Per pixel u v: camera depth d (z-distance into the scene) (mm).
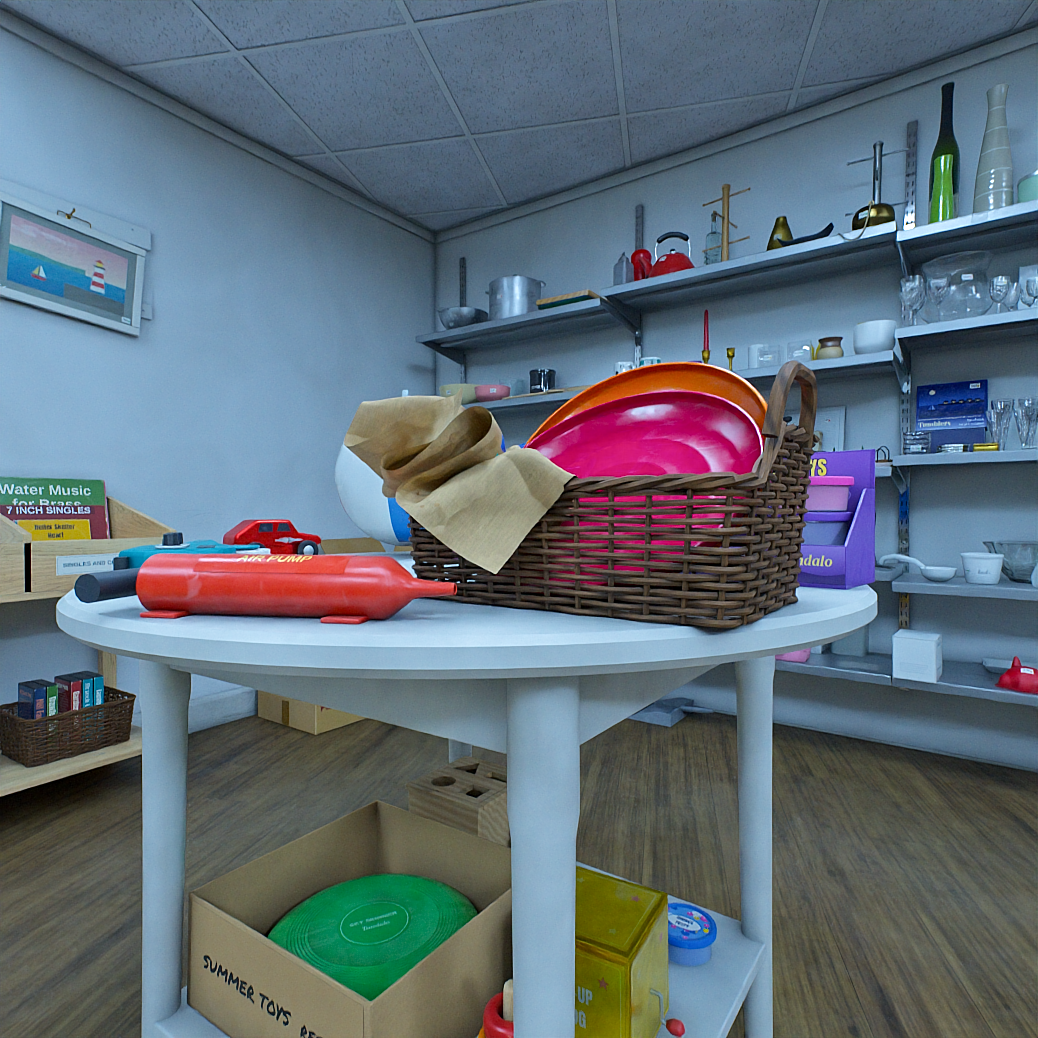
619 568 537
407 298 3409
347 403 3093
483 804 1005
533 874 466
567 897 472
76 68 2201
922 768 2147
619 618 479
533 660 416
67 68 2181
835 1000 1146
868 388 2386
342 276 3068
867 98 2375
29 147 2095
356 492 1046
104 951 1280
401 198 3170
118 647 483
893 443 2344
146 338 2365
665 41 2135
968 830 1745
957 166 2118
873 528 723
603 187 2972
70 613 546
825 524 685
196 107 2486
